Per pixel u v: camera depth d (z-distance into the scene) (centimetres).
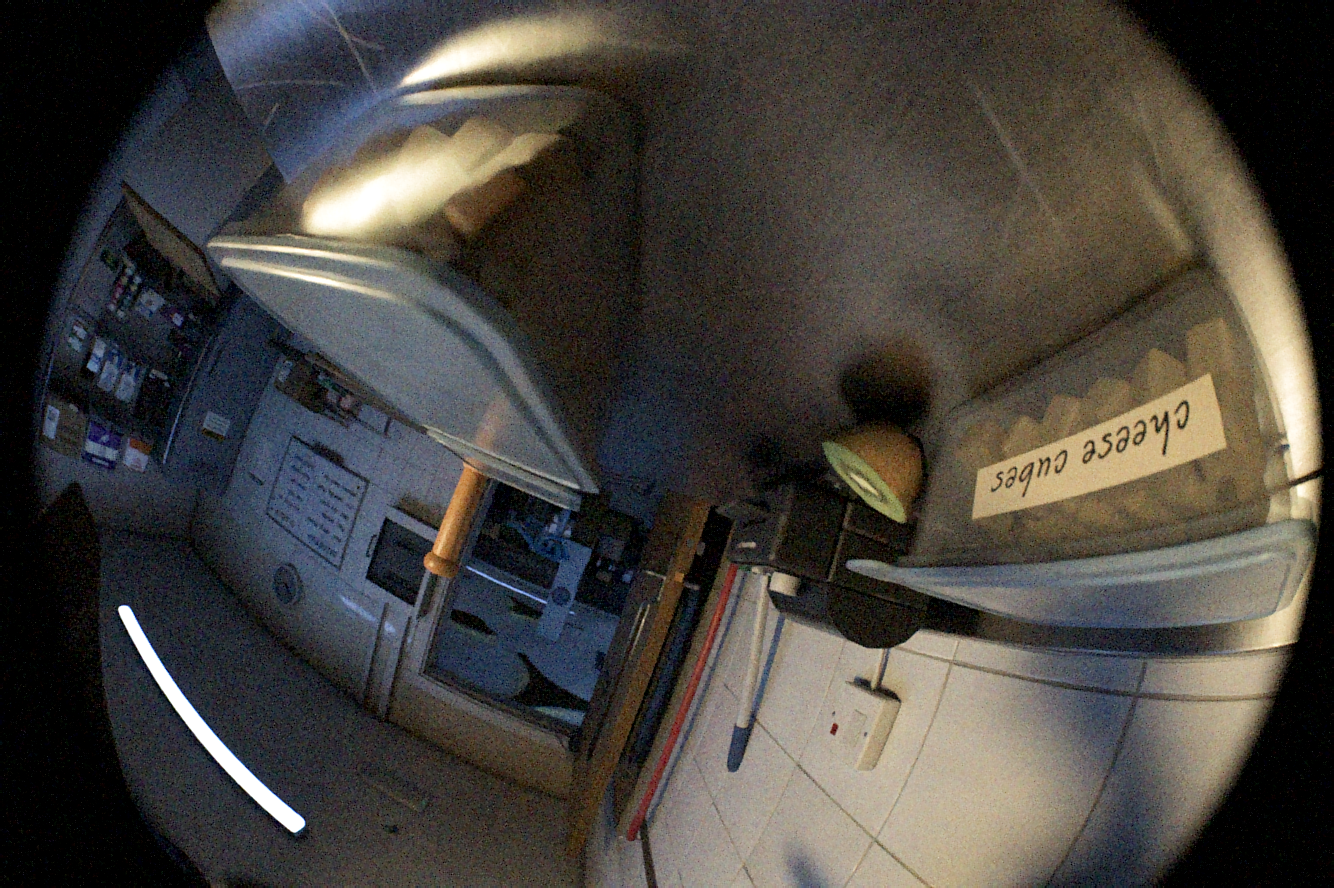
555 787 166.7
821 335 14.9
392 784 108.0
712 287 14.6
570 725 191.2
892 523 31.1
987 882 10.8
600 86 7.4
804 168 8.4
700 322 17.1
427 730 162.3
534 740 171.2
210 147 33.5
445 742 162.6
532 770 167.4
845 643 48.3
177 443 108.5
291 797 62.1
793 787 41.4
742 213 10.7
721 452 33.0
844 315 13.3
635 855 74.9
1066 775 11.8
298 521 171.8
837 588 29.2
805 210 9.7
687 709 84.6
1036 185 5.3
